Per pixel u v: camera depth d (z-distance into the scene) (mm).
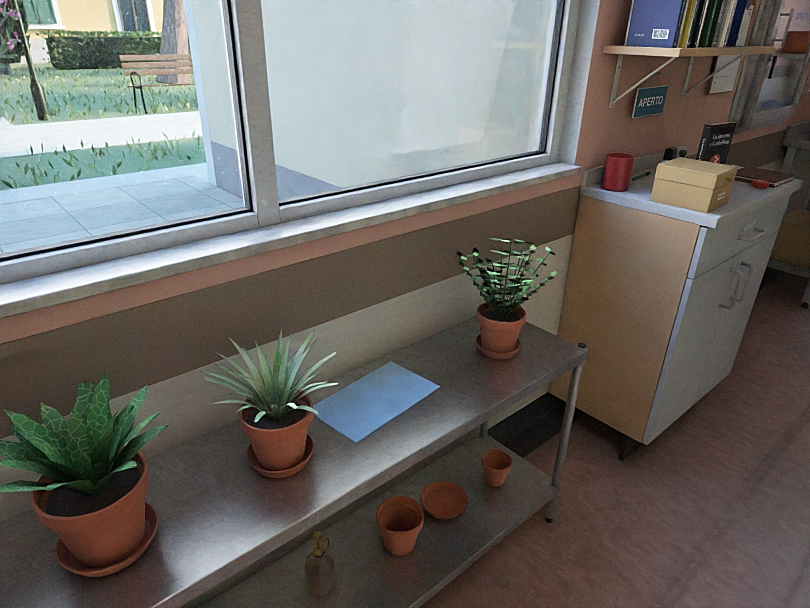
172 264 943
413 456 1065
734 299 1775
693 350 1802
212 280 1031
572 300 1896
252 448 1042
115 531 792
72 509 783
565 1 1510
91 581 807
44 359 885
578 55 1578
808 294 2992
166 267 938
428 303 1462
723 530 1670
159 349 1009
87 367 935
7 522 899
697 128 2160
